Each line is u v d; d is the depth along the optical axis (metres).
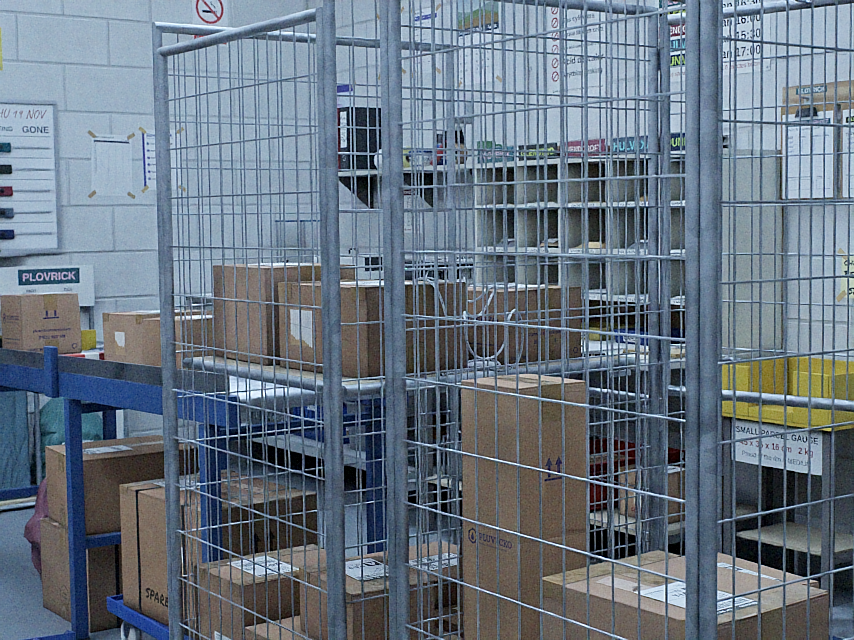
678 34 5.111
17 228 6.409
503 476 2.208
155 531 3.832
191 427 7.003
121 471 4.313
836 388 4.163
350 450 6.230
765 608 1.875
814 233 4.657
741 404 4.443
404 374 2.225
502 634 2.232
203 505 3.382
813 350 4.687
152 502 3.834
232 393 3.312
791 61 4.696
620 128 5.394
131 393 3.718
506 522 2.207
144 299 6.814
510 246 5.503
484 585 2.264
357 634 2.568
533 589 2.207
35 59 6.430
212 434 3.362
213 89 6.973
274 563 2.991
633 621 1.902
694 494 1.702
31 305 4.870
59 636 4.046
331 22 2.340
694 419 1.696
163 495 3.834
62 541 4.377
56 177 6.499
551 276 5.525
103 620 4.272
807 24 4.632
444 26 6.295
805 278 1.773
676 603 1.904
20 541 5.489
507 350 2.618
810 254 1.784
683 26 5.088
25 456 6.116
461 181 6.254
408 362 2.560
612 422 1.829
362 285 2.596
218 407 3.297
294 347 2.703
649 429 2.852
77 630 4.146
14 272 6.376
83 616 4.154
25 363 4.395
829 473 4.201
